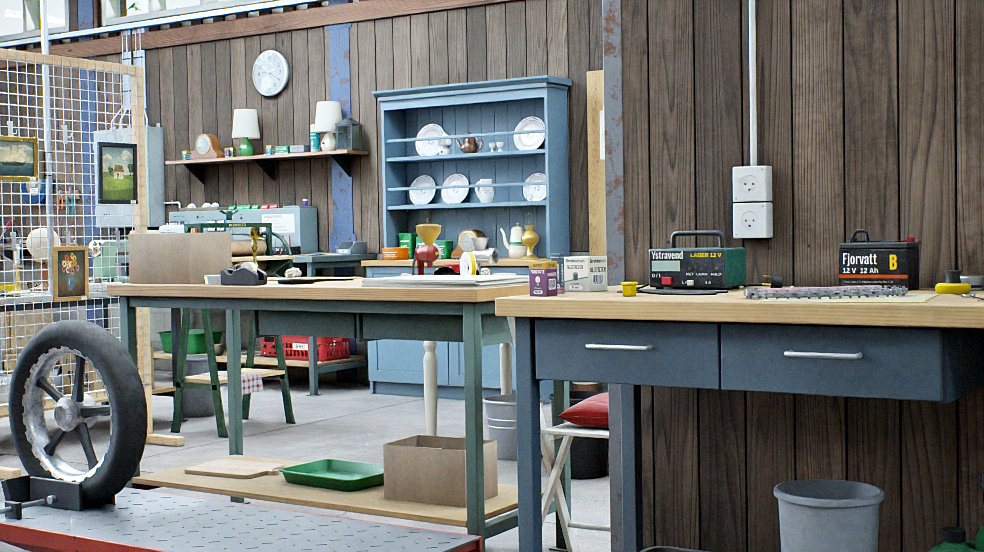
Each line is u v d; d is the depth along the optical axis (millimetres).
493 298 3678
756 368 2435
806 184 2961
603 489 5067
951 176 2785
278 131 9099
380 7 8533
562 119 7758
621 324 2588
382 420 7033
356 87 8703
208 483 4315
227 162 9299
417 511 3825
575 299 2612
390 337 3915
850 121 2900
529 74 7955
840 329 2344
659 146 3160
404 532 3623
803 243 2970
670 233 3153
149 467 5731
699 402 3129
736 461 3081
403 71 8482
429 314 3832
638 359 2570
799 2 2954
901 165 2842
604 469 5321
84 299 6034
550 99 7633
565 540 3978
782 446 3017
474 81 8179
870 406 2899
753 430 3055
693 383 2507
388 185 8309
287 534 3624
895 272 2705
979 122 2751
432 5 8303
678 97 3128
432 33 8342
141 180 6361
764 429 3040
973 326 2189
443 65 8304
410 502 3954
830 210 2933
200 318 9589
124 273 9059
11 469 5497
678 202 3138
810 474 2981
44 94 6374
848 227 2912
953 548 2439
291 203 9057
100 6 10133
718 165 3078
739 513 3082
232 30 9269
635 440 3140
